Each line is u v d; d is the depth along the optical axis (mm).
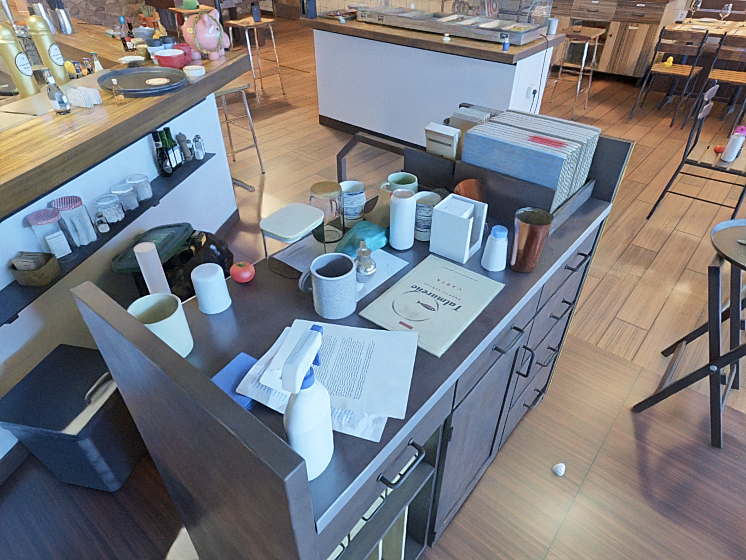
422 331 1030
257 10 5069
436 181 1512
